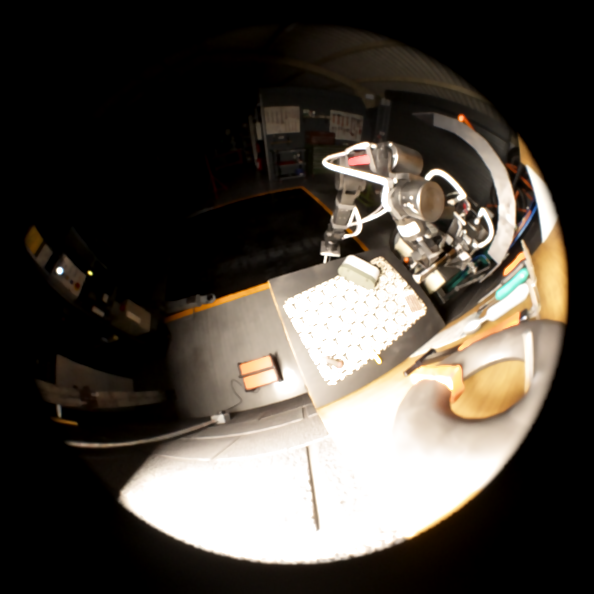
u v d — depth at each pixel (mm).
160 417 929
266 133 2483
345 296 608
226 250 2096
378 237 2160
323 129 2659
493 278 472
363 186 389
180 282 1832
